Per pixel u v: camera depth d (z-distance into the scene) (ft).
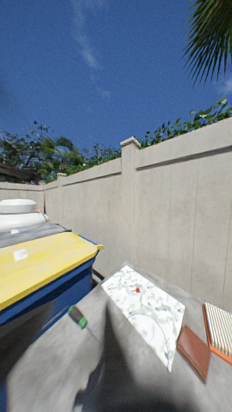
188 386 0.810
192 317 1.285
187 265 2.026
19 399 0.752
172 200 2.130
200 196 1.818
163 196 2.247
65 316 1.289
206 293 1.853
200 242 1.862
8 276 1.367
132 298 1.516
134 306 1.403
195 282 1.955
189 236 1.970
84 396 0.766
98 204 3.876
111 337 0.166
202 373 0.821
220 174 1.631
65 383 0.820
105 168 3.417
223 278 1.688
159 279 1.892
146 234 2.591
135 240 2.833
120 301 1.471
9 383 0.823
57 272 1.621
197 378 0.846
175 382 0.827
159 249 2.389
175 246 2.151
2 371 0.164
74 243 2.377
